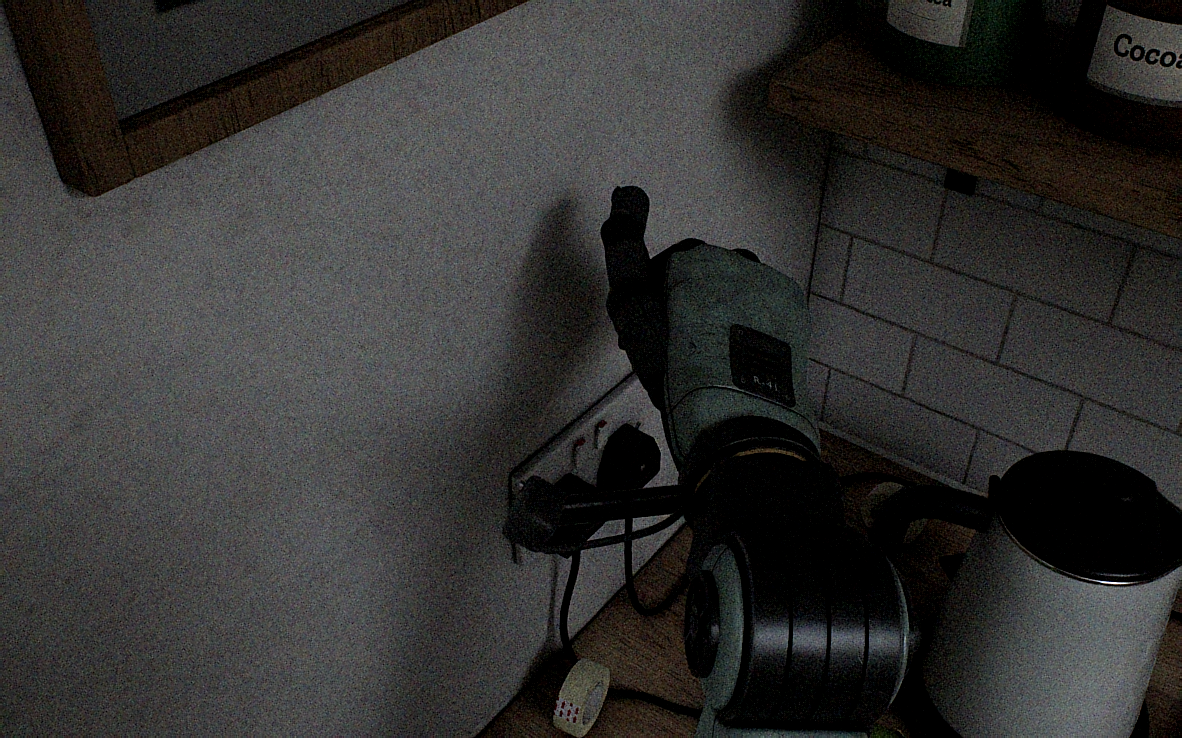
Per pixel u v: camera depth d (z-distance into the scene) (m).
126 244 0.451
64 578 0.491
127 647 0.537
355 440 0.615
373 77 0.524
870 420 1.105
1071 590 0.721
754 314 0.553
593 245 0.734
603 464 0.830
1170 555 0.774
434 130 0.571
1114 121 0.657
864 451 1.119
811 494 0.472
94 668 0.525
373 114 0.533
